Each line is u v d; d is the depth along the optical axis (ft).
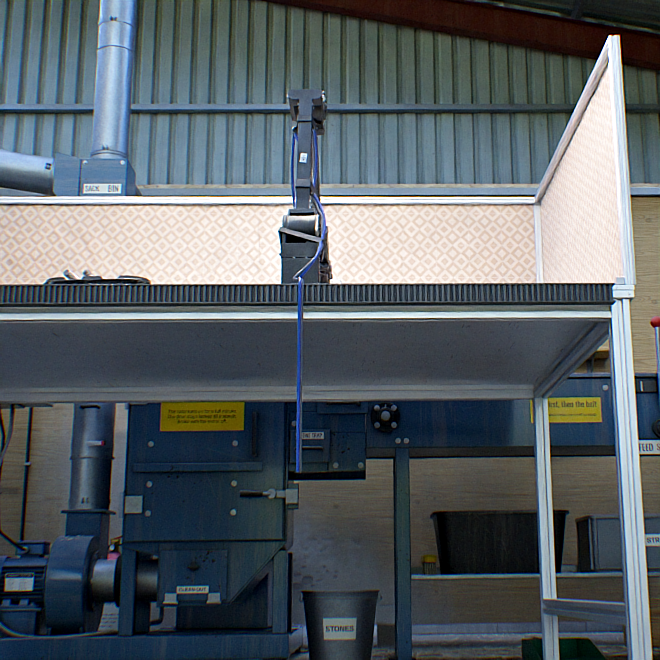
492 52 42.293
